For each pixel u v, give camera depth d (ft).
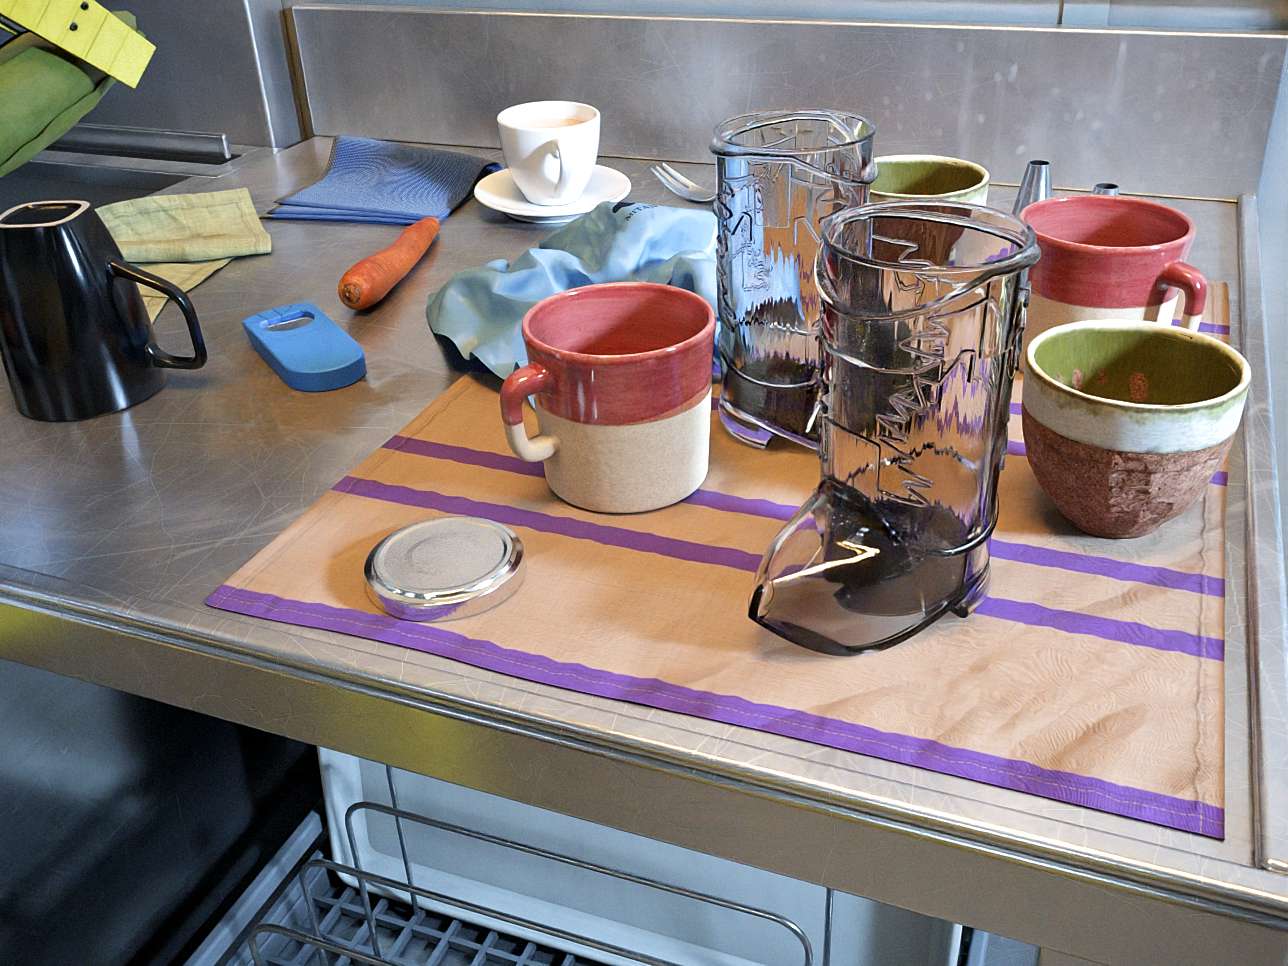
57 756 3.343
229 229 3.099
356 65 3.739
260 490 1.968
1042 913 1.280
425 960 3.790
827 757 1.390
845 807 1.325
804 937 2.944
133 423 2.195
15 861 3.264
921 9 3.119
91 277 2.138
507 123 3.099
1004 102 3.083
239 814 4.143
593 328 1.961
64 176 3.798
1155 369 1.800
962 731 1.414
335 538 1.829
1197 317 2.012
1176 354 1.771
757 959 3.592
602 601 1.663
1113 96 2.981
